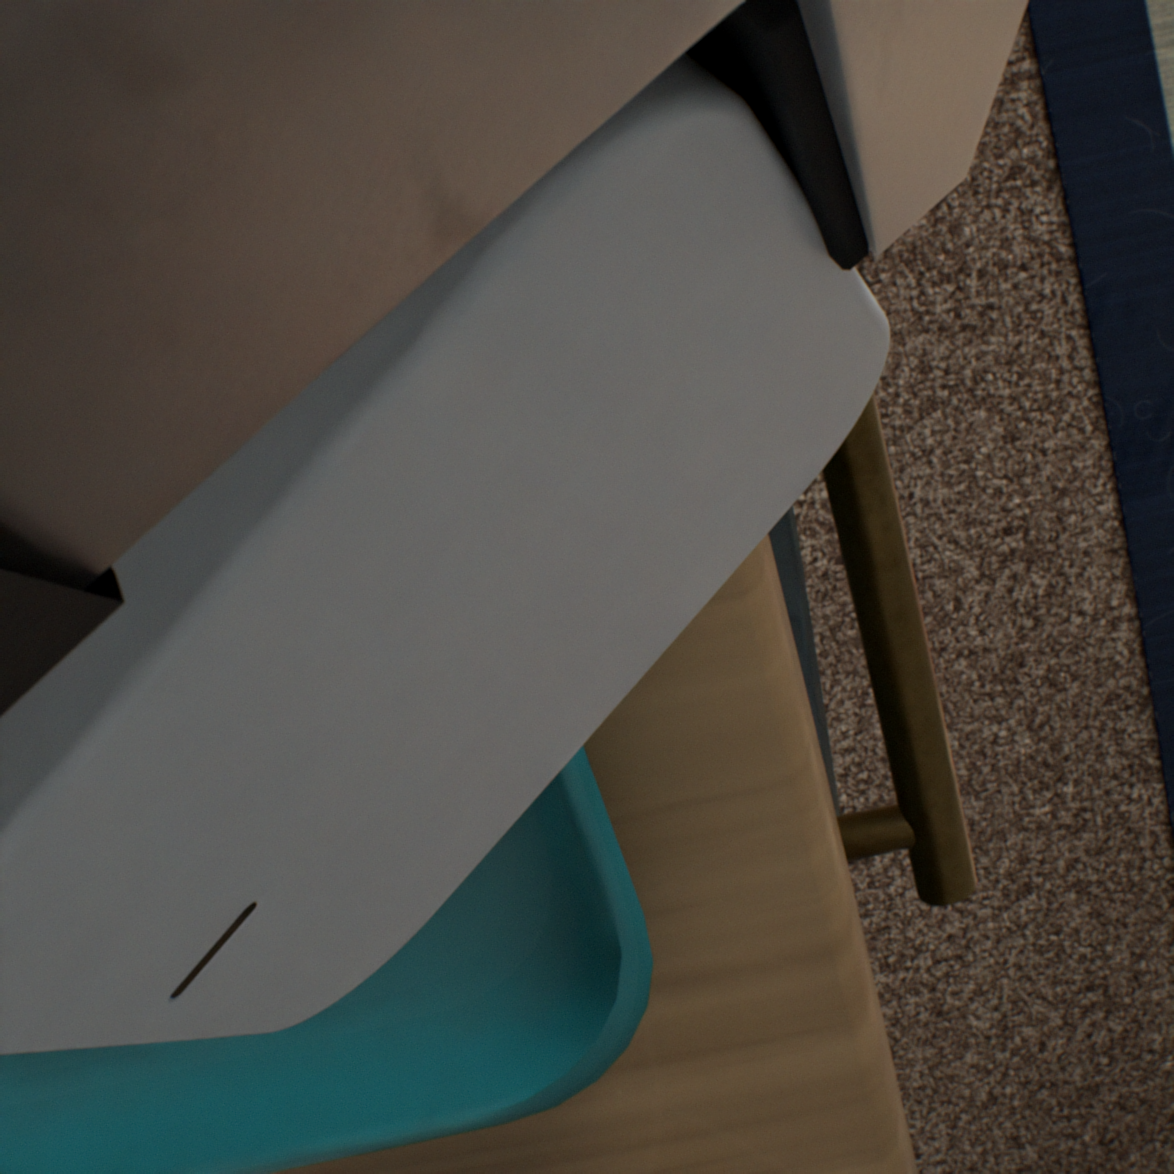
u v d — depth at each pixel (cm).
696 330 12.1
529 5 5.4
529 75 5.6
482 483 11.4
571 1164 36.7
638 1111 36.1
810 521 118.9
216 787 11.5
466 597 12.3
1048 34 106.5
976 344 114.2
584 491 12.5
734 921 34.4
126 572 10.2
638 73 6.0
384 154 5.5
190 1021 13.7
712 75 10.6
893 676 41.7
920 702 41.9
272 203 5.3
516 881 33.7
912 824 43.2
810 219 12.2
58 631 6.0
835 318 13.6
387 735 12.8
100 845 10.9
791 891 34.1
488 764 14.5
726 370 12.8
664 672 32.6
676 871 34.1
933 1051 133.3
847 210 12.0
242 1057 35.2
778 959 34.7
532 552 12.5
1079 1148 136.1
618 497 12.9
